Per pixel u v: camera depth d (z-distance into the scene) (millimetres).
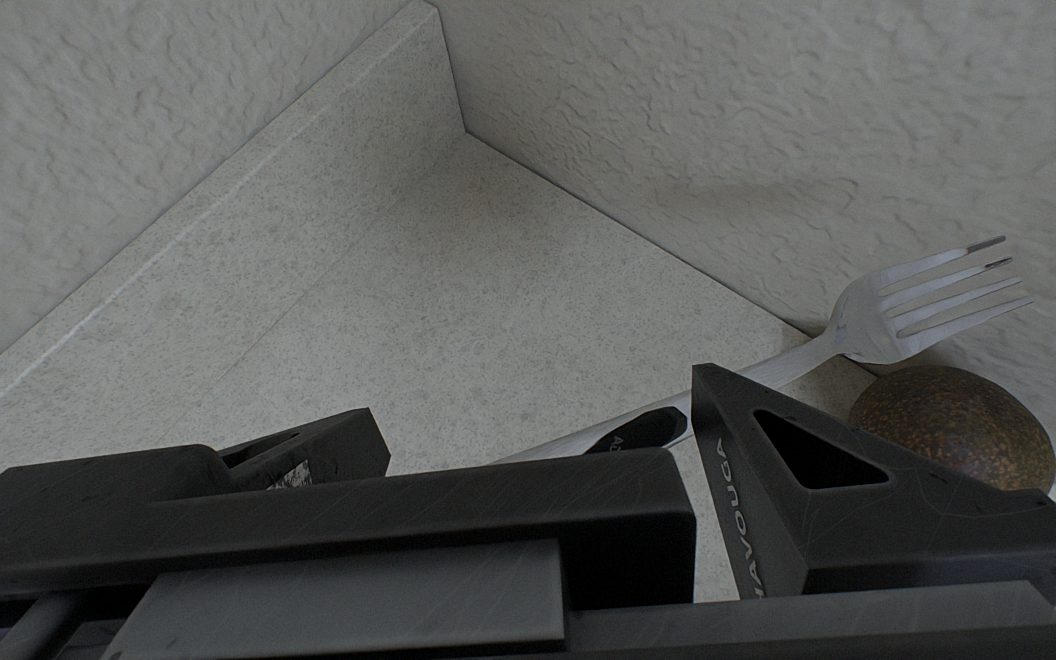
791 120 193
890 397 216
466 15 270
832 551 56
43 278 211
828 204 212
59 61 174
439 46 293
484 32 271
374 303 322
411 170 343
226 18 209
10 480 58
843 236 220
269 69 238
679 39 197
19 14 159
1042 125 143
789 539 59
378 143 300
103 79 187
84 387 235
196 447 57
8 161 179
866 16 150
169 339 259
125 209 222
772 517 63
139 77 196
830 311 265
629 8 201
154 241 229
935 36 143
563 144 305
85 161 198
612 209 327
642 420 102
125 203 221
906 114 164
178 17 195
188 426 300
